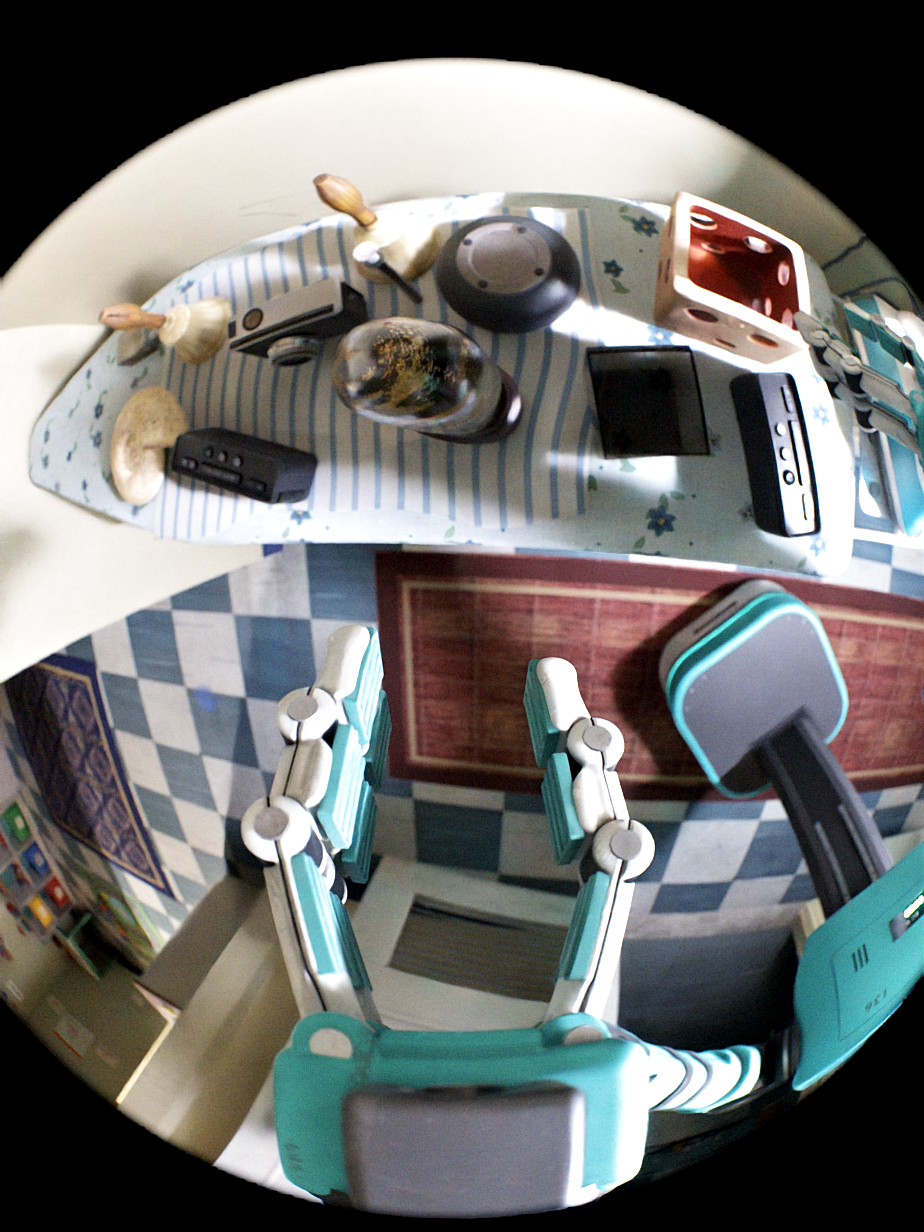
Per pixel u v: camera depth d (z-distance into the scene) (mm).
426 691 1493
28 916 2639
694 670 1035
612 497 390
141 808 2113
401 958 1502
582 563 1272
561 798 114
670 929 1624
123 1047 2255
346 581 1438
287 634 1541
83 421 475
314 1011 70
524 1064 58
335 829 101
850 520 336
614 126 201
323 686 122
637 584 1256
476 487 411
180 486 471
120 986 3052
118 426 420
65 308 431
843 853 592
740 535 372
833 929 364
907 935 230
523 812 1571
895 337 127
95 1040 2113
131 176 159
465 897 1599
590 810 111
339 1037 62
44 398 529
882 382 131
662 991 1779
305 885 85
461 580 1360
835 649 1162
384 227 291
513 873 1667
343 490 436
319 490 440
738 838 1433
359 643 130
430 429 255
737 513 367
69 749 2165
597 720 129
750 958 1617
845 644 1148
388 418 230
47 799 2541
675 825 1467
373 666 132
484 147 290
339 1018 66
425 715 1520
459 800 1604
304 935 78
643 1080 52
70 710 2032
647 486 380
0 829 2442
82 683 1922
